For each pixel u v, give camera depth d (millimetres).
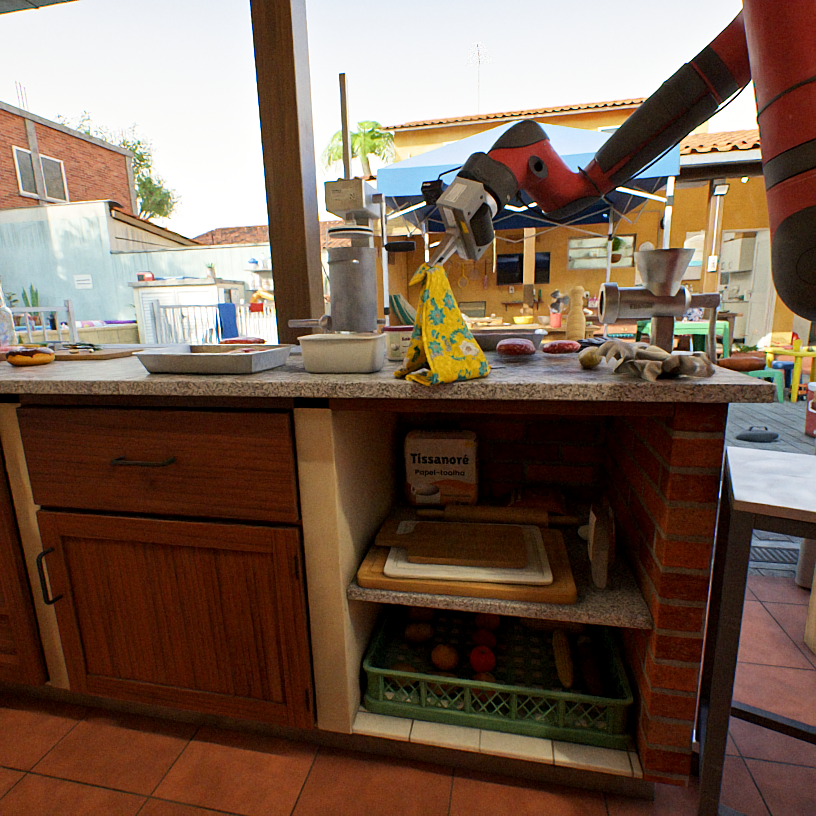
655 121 799
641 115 813
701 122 804
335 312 1317
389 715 1093
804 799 999
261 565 1003
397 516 1351
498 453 1444
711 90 756
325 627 1019
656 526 885
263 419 927
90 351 1369
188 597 1058
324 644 1029
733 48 722
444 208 820
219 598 1042
